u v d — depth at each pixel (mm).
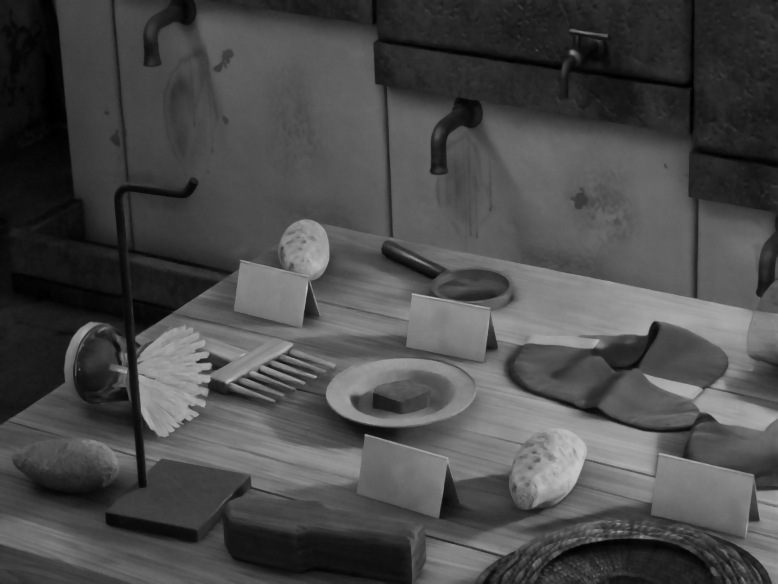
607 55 3705
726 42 3585
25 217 4711
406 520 1913
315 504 1858
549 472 1897
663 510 1897
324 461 2013
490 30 3806
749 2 3542
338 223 4149
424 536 1829
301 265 2328
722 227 3734
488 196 3956
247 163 4214
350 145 4076
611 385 2095
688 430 2038
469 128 3930
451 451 2020
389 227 4096
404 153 4020
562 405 2092
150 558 1873
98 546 1894
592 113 3756
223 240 4307
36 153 5058
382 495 1941
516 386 2131
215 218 4299
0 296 4351
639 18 3652
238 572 1847
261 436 2061
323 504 1861
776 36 3537
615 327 2240
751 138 3618
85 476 1951
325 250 2364
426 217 4041
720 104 3627
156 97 4277
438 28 3859
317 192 4151
